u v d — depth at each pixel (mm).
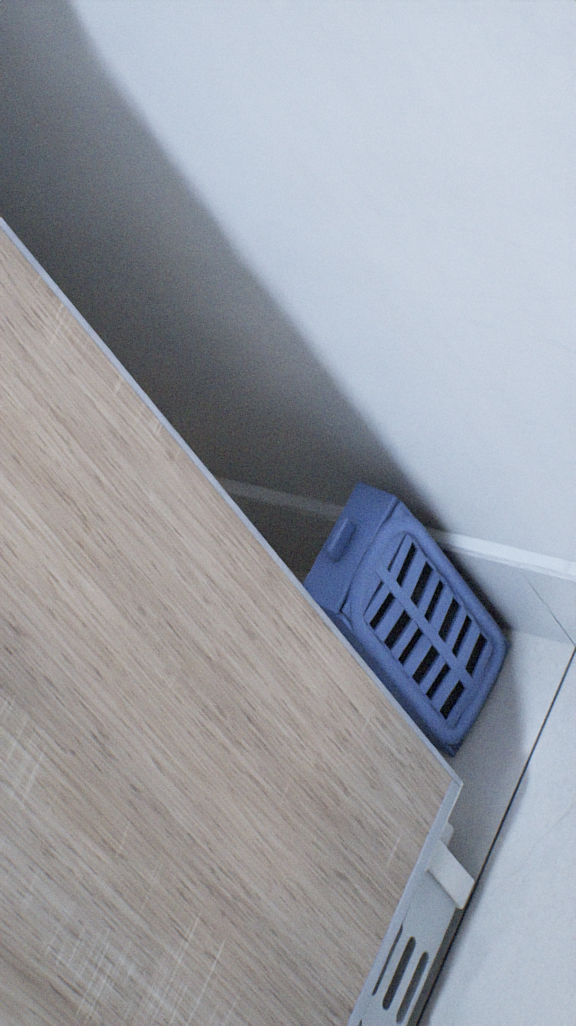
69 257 1909
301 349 1783
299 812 1636
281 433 1933
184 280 1811
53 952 1508
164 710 1547
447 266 1547
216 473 2093
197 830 1577
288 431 1921
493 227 1473
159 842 1556
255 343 1824
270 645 1603
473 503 1816
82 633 1497
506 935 1795
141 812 1543
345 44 1409
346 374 1770
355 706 1661
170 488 1532
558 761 1843
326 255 1637
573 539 1760
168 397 2019
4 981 1485
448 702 1902
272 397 1887
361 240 1590
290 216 1624
